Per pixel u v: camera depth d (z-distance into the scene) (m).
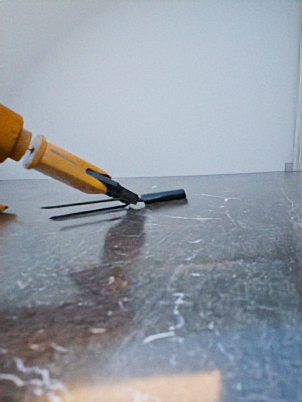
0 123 0.296
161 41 0.662
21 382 0.145
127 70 0.699
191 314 0.188
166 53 0.678
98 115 0.771
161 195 0.525
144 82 0.719
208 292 0.213
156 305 0.200
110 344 0.166
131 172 0.901
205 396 0.129
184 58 0.687
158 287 0.225
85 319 0.190
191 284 0.227
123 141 0.826
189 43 0.667
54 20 0.631
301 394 0.127
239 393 0.129
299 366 0.141
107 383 0.140
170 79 0.716
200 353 0.153
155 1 0.615
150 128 0.801
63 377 0.146
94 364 0.152
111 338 0.170
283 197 0.532
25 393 0.139
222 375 0.139
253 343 0.158
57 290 0.230
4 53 0.670
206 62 0.694
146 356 0.154
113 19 0.633
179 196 0.552
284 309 0.187
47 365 0.154
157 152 0.855
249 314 0.184
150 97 0.744
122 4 0.616
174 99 0.749
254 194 0.575
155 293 0.216
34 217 0.455
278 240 0.313
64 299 0.216
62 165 0.355
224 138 0.834
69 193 0.655
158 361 0.150
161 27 0.645
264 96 0.757
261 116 0.794
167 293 0.215
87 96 0.737
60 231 0.381
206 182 0.763
